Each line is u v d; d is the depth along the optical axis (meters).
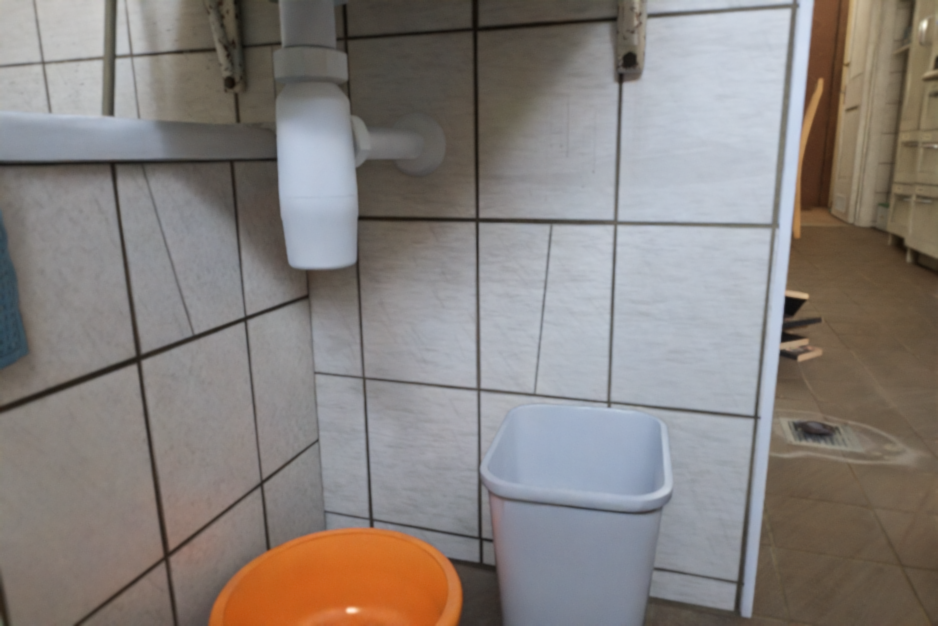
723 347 0.696
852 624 0.739
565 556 0.567
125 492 0.573
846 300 2.372
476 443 0.815
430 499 0.854
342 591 0.763
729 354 0.696
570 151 0.700
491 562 0.848
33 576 0.493
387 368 0.830
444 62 0.720
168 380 0.615
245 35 0.788
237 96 0.812
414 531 0.875
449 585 0.667
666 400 0.728
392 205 0.778
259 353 0.747
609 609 0.572
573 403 0.763
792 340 1.754
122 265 0.556
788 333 1.822
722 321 0.690
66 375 0.511
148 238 0.581
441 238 0.768
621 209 0.696
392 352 0.823
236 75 0.789
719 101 0.644
